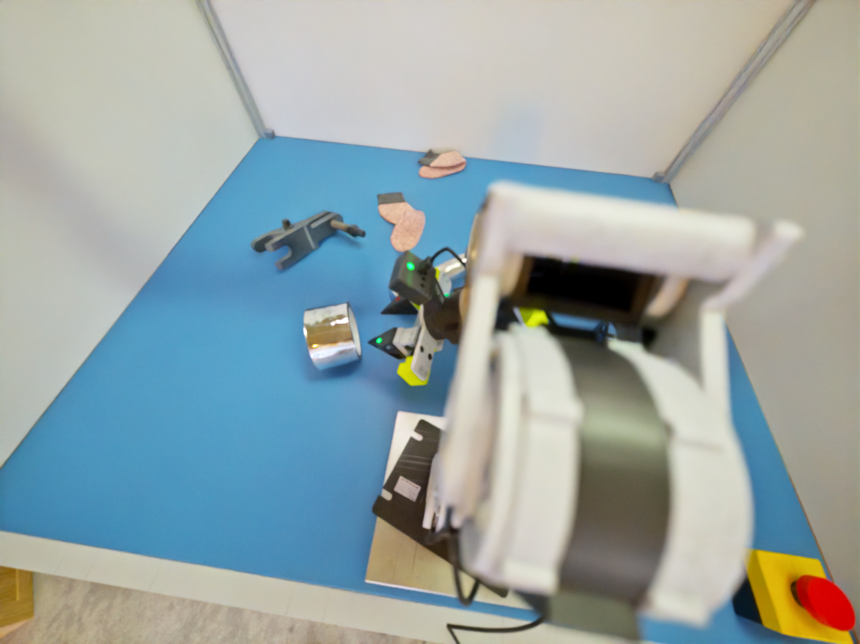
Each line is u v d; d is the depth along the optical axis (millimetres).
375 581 335
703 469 67
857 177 384
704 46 534
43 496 373
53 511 366
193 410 431
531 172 743
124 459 397
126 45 462
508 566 68
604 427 70
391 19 559
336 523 369
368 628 326
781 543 374
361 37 588
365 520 372
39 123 381
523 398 74
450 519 114
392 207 653
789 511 392
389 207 652
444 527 127
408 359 337
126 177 487
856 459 351
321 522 369
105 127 450
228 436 415
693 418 73
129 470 391
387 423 431
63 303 428
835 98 419
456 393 95
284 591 338
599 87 606
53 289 415
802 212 441
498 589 328
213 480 388
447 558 340
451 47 583
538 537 67
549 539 66
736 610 337
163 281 542
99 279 468
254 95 708
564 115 657
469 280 116
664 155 700
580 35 544
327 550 356
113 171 467
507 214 81
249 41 618
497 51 579
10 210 366
